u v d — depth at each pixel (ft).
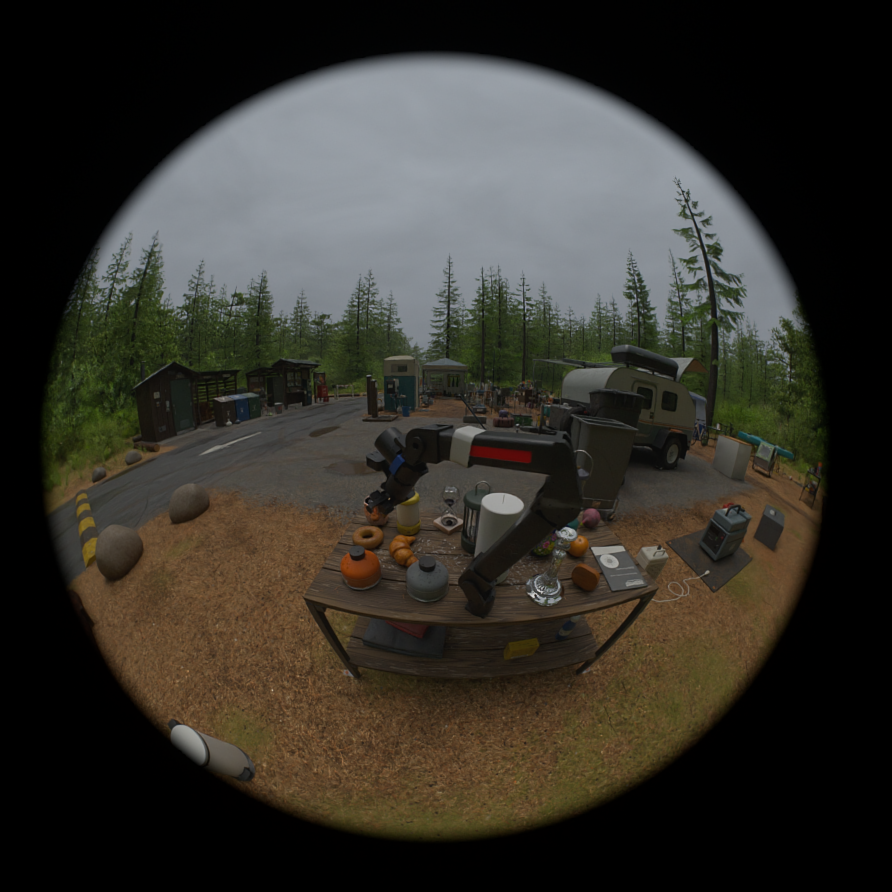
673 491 6.605
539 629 2.261
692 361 7.727
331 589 1.575
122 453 6.898
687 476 7.885
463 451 1.161
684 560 3.102
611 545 1.993
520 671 1.716
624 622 1.448
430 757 0.939
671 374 8.411
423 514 2.811
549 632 2.182
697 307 17.511
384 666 1.840
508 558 1.161
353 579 1.571
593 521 2.261
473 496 2.052
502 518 1.508
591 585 1.396
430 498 7.268
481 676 1.724
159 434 13.397
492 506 1.594
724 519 2.520
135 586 1.405
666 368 8.173
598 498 5.470
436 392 59.160
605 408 7.302
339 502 6.768
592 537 2.171
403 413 23.909
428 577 1.550
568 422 9.640
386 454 1.479
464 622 1.357
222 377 27.086
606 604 1.281
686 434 8.193
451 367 47.567
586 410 9.427
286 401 33.624
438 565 1.673
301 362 33.674
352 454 11.456
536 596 1.485
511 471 9.526
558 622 2.306
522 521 1.082
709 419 22.296
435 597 1.538
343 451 11.921
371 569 1.647
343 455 11.265
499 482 8.460
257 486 7.279
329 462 10.212
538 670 1.680
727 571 1.967
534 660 1.826
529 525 1.053
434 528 2.528
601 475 5.291
